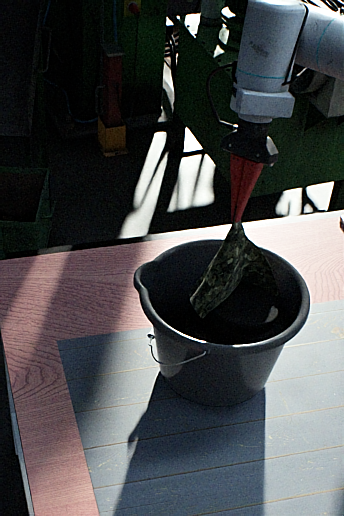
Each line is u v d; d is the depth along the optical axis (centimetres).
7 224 301.9
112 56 355.8
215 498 162.9
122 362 188.4
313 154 324.5
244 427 175.5
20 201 336.9
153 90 400.8
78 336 194.3
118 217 353.6
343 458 170.0
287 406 179.7
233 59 321.1
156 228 348.5
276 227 224.4
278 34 139.9
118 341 193.2
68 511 160.6
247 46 143.1
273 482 165.7
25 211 340.3
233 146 155.9
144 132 401.6
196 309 169.1
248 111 145.3
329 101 286.8
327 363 188.8
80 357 189.4
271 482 165.7
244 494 163.6
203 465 168.5
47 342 192.8
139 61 387.9
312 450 171.4
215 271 166.5
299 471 167.7
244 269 173.2
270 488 164.7
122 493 163.5
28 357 189.4
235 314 168.8
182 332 176.3
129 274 210.1
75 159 384.5
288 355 190.5
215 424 176.0
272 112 145.7
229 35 330.3
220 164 340.3
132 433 174.1
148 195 365.0
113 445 171.8
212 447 171.7
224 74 317.9
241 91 145.0
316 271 211.6
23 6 323.7
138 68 390.2
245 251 168.1
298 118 310.0
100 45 361.9
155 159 385.1
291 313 173.7
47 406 179.2
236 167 157.7
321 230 223.6
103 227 348.6
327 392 182.7
